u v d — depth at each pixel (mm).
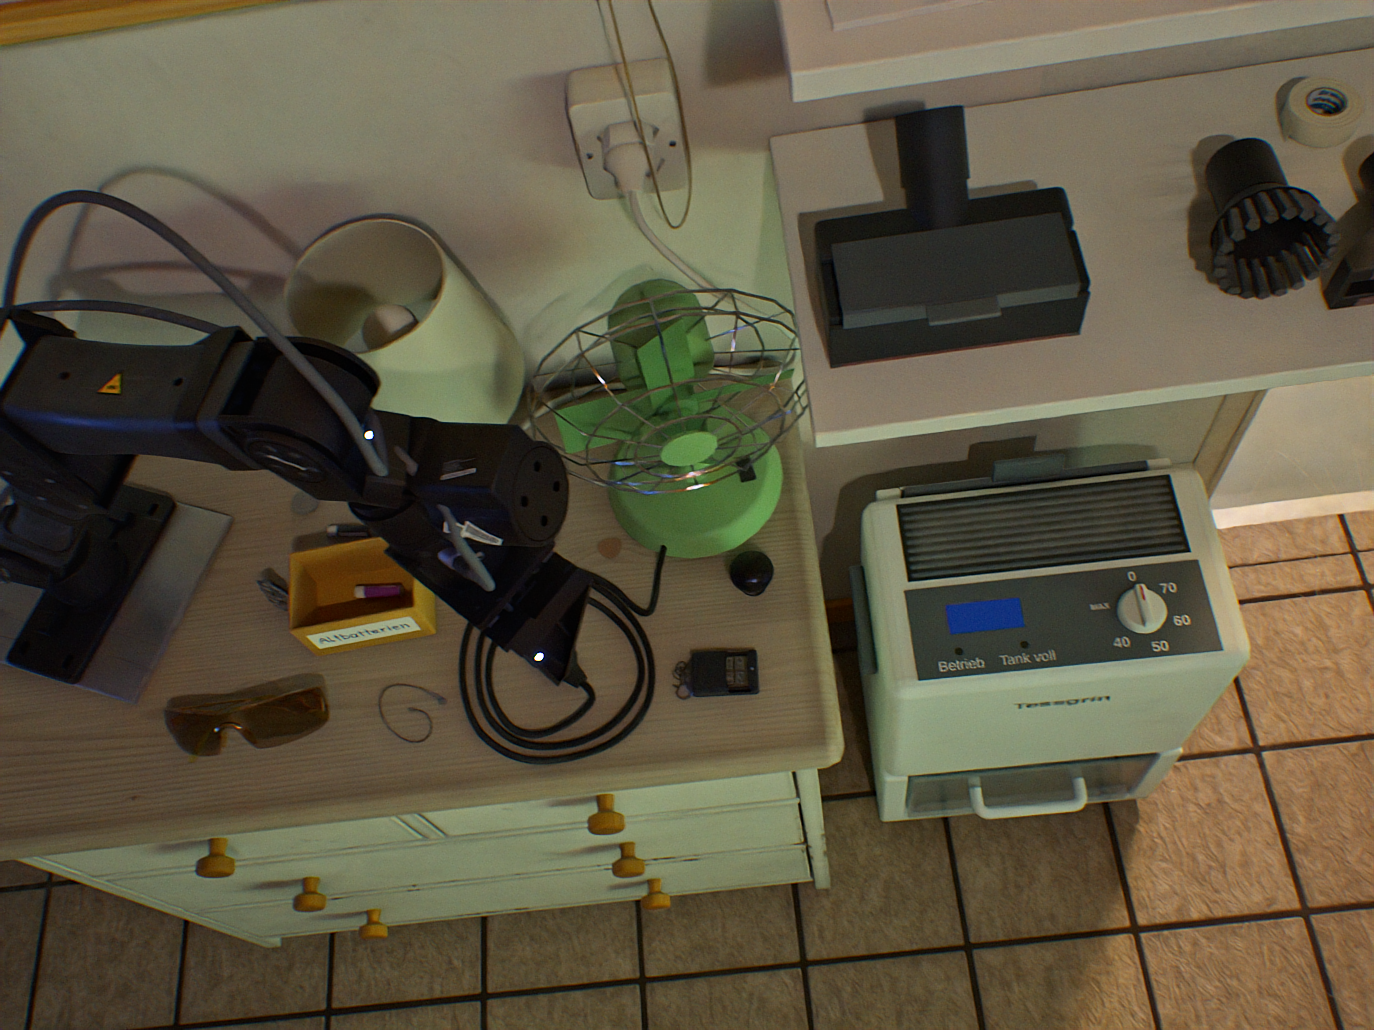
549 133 925
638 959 1607
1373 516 1759
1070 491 1249
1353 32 901
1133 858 1590
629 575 1106
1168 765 1462
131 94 862
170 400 698
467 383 933
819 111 927
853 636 1770
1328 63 910
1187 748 1644
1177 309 831
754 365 1195
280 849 1217
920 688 1183
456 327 905
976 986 1545
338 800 1045
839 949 1583
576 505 1145
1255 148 827
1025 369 824
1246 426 1396
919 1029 1530
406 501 726
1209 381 803
